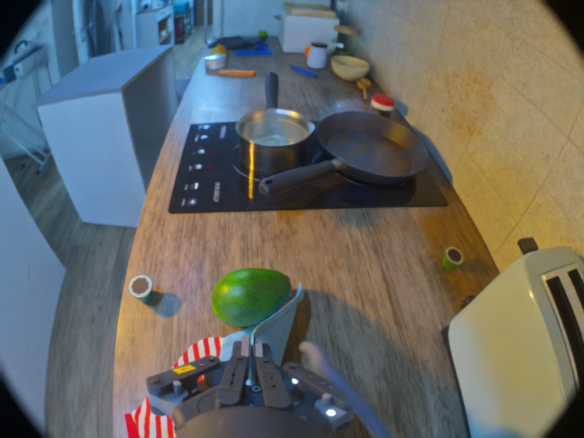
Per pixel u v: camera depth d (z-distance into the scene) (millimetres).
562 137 285
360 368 344
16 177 1808
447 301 415
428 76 637
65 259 1377
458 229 520
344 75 919
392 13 744
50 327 1071
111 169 1273
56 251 1401
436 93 618
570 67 229
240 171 568
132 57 1251
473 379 275
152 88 1557
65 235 1488
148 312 368
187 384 157
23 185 1747
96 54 1912
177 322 365
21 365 737
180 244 451
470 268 459
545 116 313
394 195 558
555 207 316
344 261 455
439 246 488
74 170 1268
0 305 702
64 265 1350
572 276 240
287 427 97
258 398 150
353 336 374
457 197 583
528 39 297
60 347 1035
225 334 363
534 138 347
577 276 231
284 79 903
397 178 538
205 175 554
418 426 286
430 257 471
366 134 688
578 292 225
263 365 188
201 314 378
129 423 257
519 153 390
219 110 737
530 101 340
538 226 356
